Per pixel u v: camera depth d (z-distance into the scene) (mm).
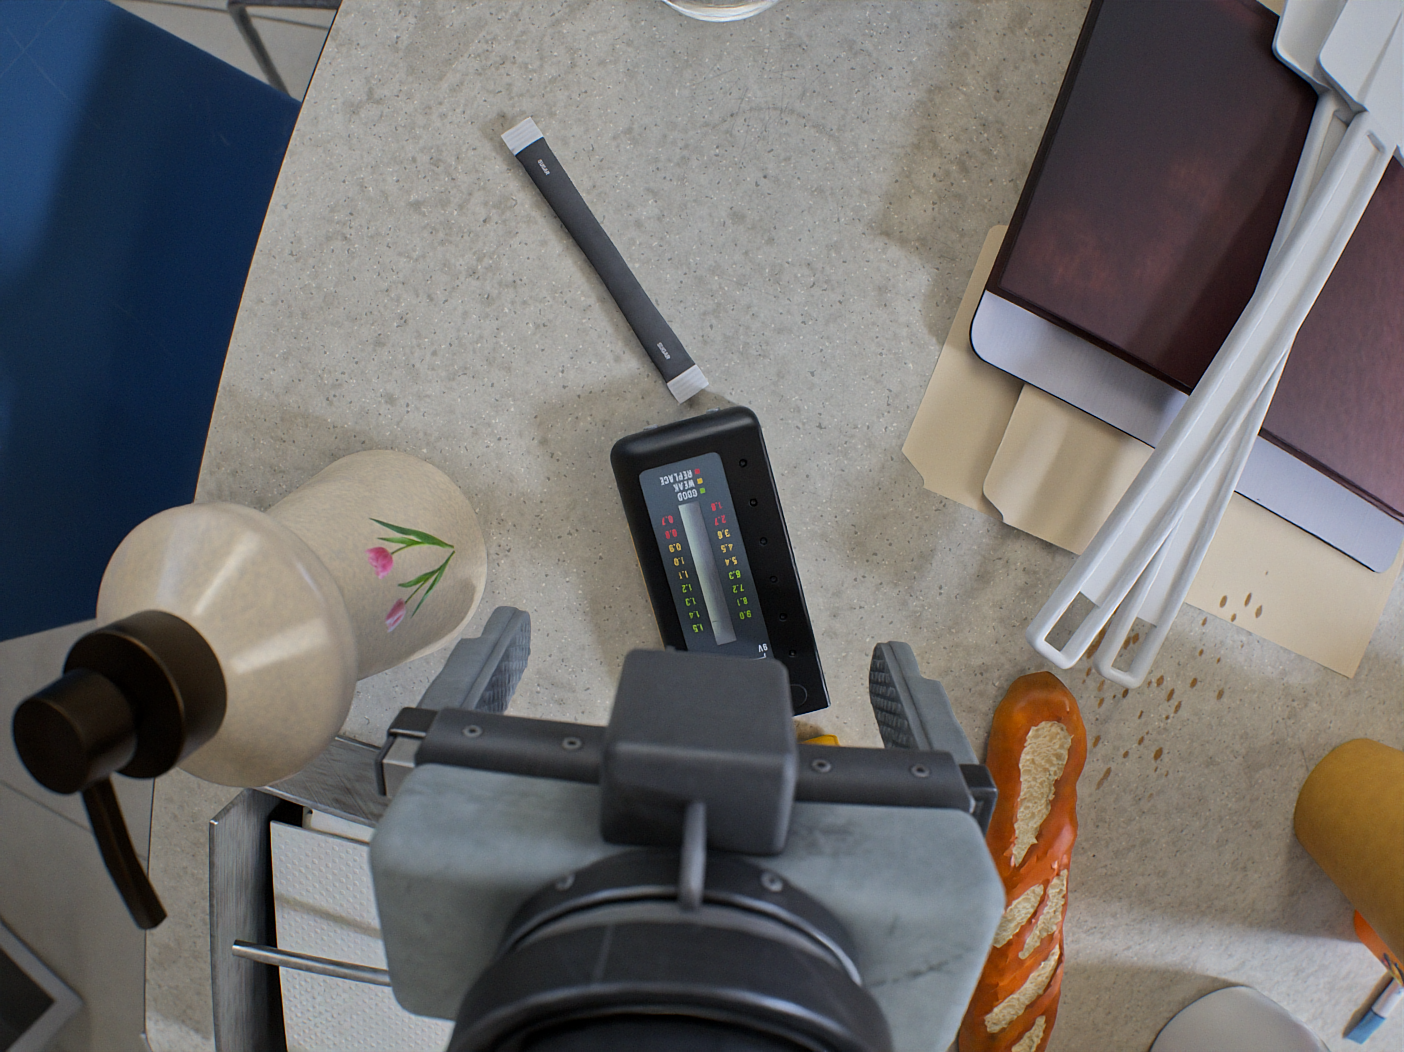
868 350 273
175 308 482
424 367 275
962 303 269
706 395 276
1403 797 243
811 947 111
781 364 274
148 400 488
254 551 158
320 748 168
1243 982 316
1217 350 250
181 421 524
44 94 326
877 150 261
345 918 268
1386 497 260
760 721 135
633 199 265
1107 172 240
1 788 1122
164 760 134
